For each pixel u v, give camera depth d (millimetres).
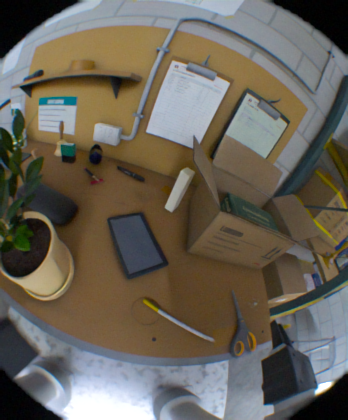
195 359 191
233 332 256
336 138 341
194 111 407
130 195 460
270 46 172
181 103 390
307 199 499
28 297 145
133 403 116
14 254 115
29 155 378
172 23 170
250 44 198
